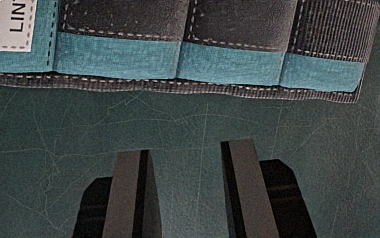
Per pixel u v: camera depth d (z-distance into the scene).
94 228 0.096
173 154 0.302
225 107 0.305
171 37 0.262
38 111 0.261
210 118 0.304
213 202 0.326
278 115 0.322
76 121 0.272
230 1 0.266
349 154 0.360
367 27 0.308
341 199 0.375
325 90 0.320
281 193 0.100
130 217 0.091
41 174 0.274
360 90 0.342
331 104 0.337
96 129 0.278
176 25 0.262
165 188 0.308
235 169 0.102
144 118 0.287
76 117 0.271
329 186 0.363
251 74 0.291
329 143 0.348
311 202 0.360
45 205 0.281
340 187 0.369
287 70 0.302
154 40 0.258
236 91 0.294
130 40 0.253
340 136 0.350
